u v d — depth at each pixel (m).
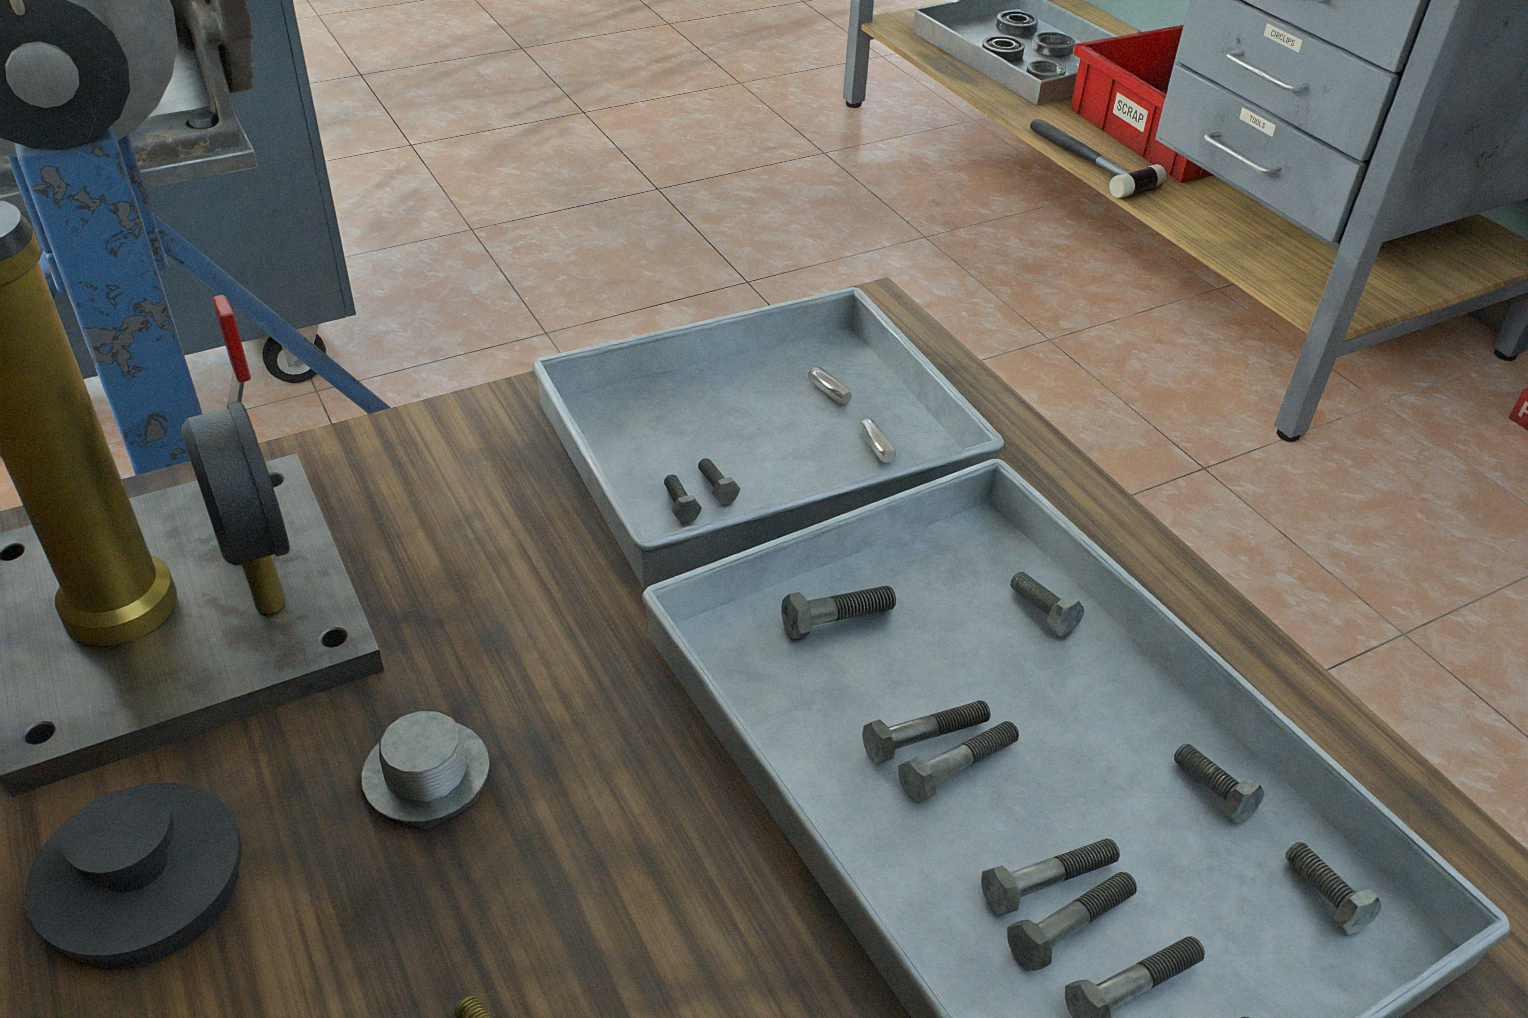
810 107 3.020
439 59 3.151
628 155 2.808
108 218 0.879
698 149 2.840
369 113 2.917
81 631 0.564
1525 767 1.640
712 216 2.621
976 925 0.494
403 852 0.513
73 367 0.502
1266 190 2.012
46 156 0.837
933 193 2.726
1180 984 0.478
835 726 0.564
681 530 0.614
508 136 2.856
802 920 0.496
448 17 3.350
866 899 0.470
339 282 2.027
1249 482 2.045
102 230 0.882
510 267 2.449
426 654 0.590
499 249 2.496
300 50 1.788
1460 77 1.814
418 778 0.509
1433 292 2.110
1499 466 2.098
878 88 3.112
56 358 0.491
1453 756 1.649
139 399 0.968
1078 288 2.462
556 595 0.621
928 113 3.017
